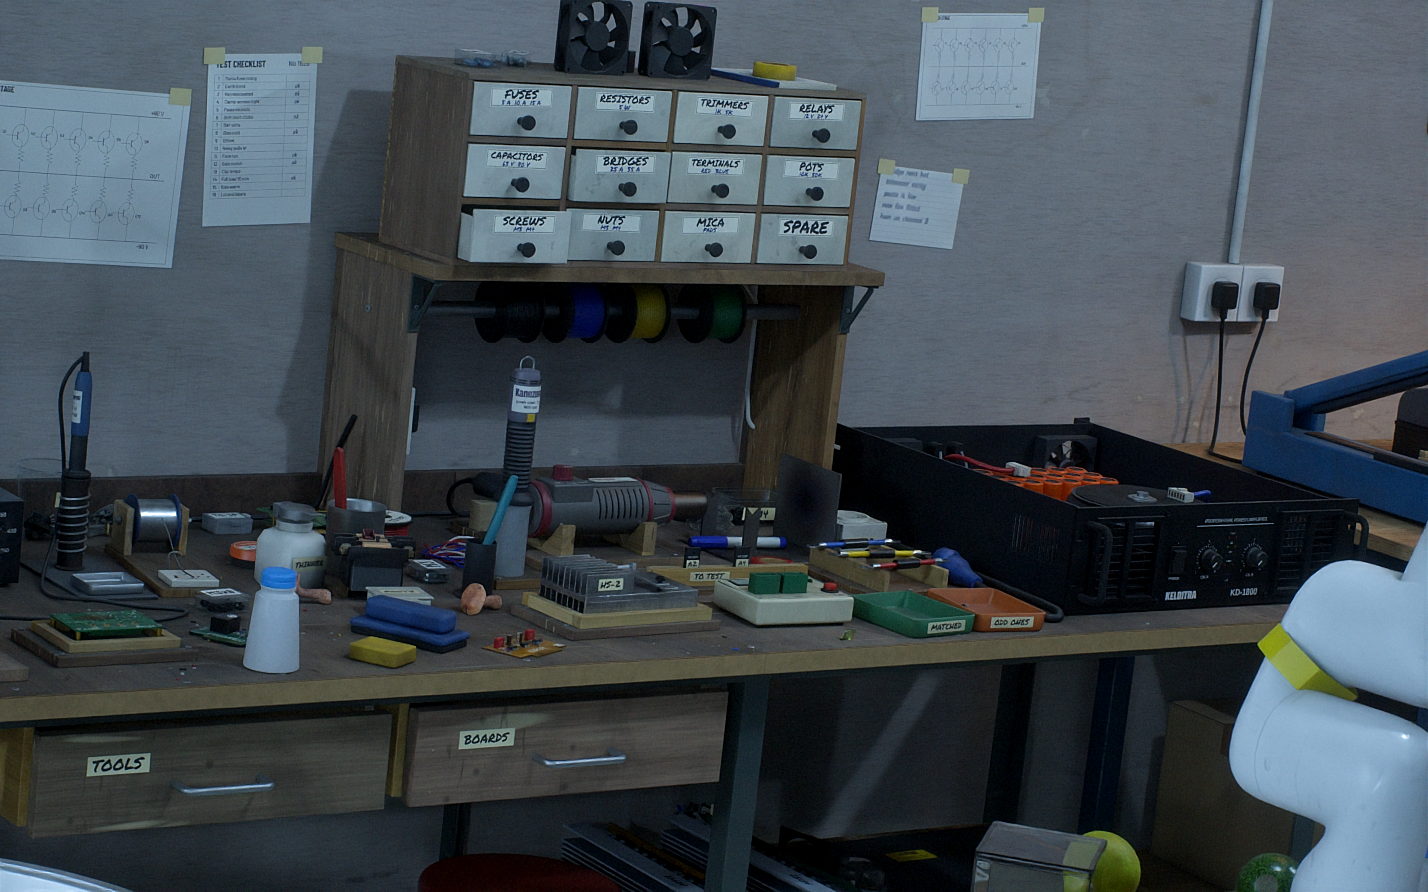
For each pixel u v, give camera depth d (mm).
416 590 4248
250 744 3923
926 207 5234
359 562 4276
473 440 4872
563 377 4935
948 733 5467
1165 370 5570
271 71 4583
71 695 3739
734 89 4668
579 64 4599
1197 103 5496
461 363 4836
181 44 4505
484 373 4861
